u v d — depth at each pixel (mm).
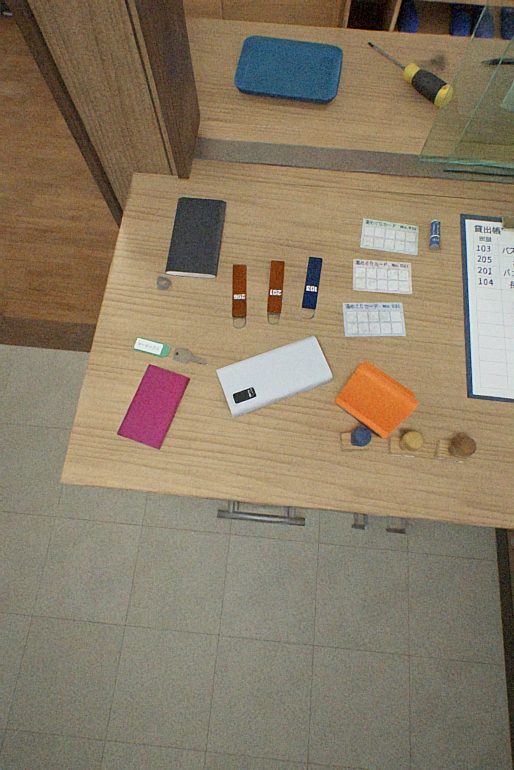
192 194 691
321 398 586
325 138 730
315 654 1301
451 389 591
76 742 1229
